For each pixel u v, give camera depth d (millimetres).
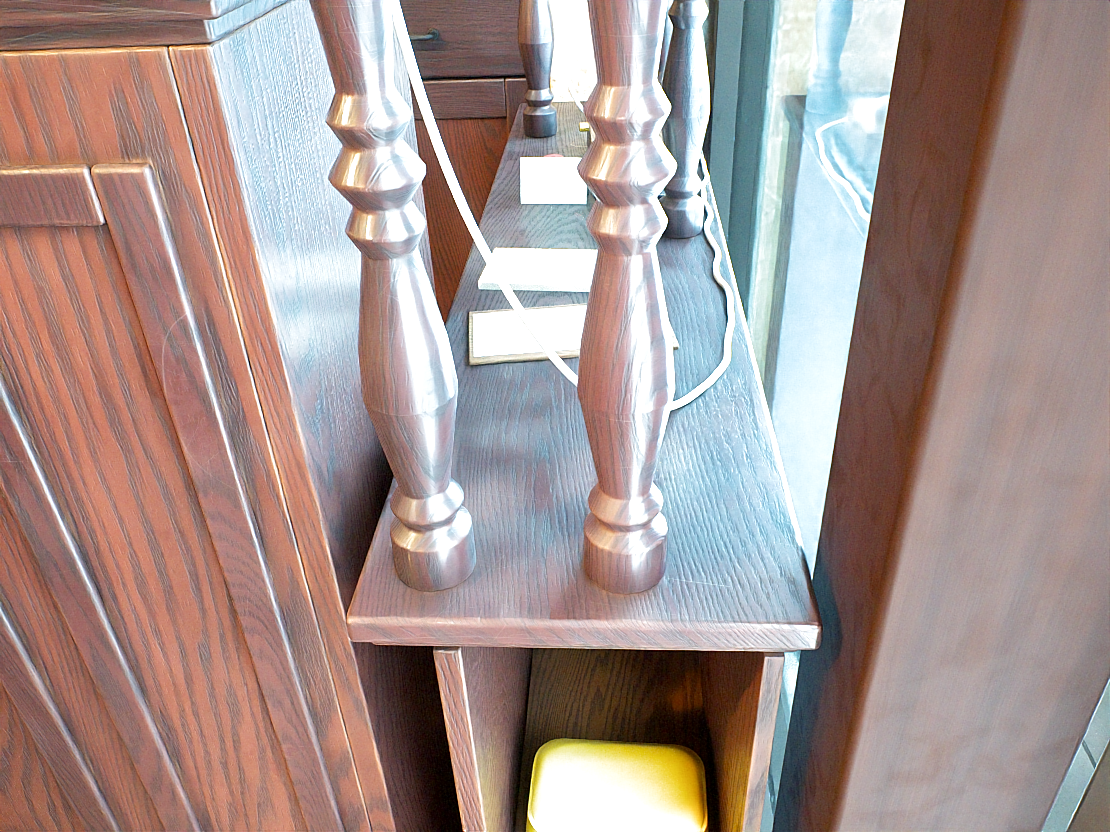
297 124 506
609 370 425
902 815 510
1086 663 435
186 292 460
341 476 585
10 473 531
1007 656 435
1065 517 387
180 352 477
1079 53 286
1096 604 413
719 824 743
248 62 439
